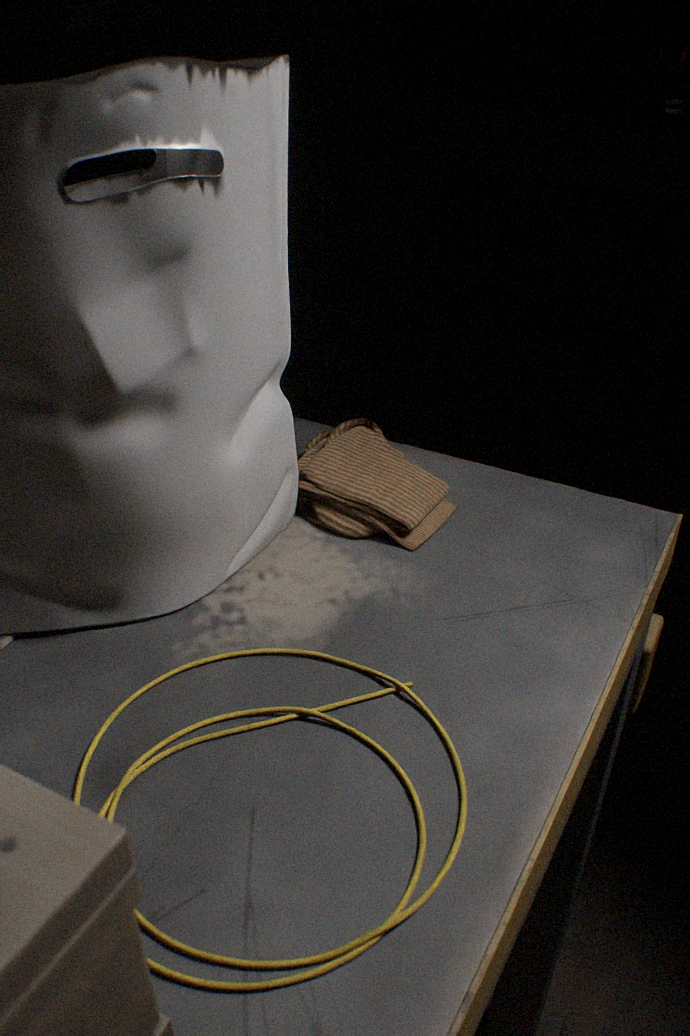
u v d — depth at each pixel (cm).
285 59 50.6
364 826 47.0
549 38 224.0
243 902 43.1
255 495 62.3
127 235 46.0
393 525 68.5
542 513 72.7
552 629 60.5
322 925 42.1
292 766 50.4
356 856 45.4
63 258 45.1
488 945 41.2
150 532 57.0
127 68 41.0
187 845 45.8
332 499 70.0
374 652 58.5
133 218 45.6
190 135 44.8
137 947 32.3
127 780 48.7
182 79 42.9
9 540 54.7
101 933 29.3
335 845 45.9
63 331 47.2
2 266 44.7
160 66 41.8
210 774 49.8
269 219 53.3
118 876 29.3
